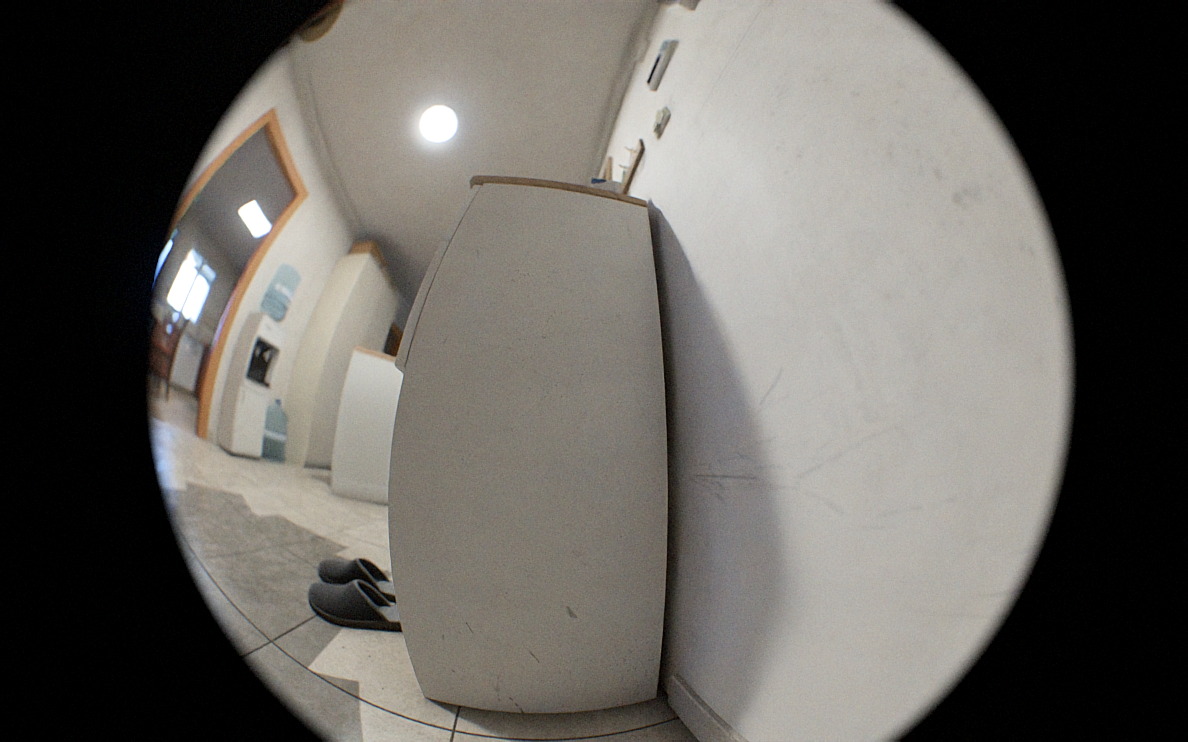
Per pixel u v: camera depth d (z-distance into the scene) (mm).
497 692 146
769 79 135
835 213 122
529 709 142
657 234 470
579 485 280
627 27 625
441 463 245
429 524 217
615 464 299
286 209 690
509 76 908
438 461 245
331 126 619
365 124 813
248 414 538
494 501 249
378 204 1627
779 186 173
